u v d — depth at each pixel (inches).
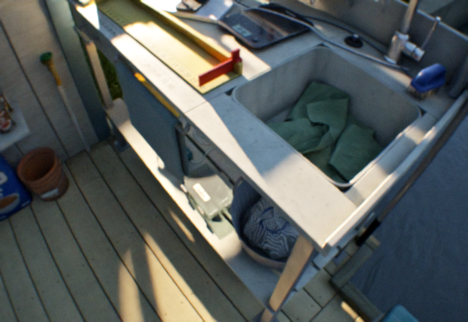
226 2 35.03
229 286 50.93
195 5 33.61
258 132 23.38
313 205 19.77
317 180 20.94
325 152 29.76
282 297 32.45
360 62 29.53
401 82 27.97
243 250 42.78
